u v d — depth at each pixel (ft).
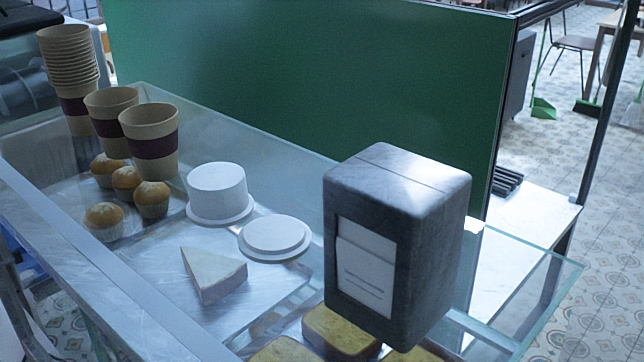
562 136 13.478
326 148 4.516
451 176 1.418
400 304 1.422
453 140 3.599
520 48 12.705
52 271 1.903
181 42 5.401
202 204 2.047
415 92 3.659
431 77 3.522
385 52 3.700
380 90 3.865
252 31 4.579
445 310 1.623
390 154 1.532
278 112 4.768
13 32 4.026
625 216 10.342
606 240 9.687
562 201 6.554
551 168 12.052
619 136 13.441
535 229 6.058
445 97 3.508
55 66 2.579
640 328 7.796
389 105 3.862
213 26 4.929
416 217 1.266
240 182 2.066
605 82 16.437
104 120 2.434
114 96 2.620
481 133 3.427
